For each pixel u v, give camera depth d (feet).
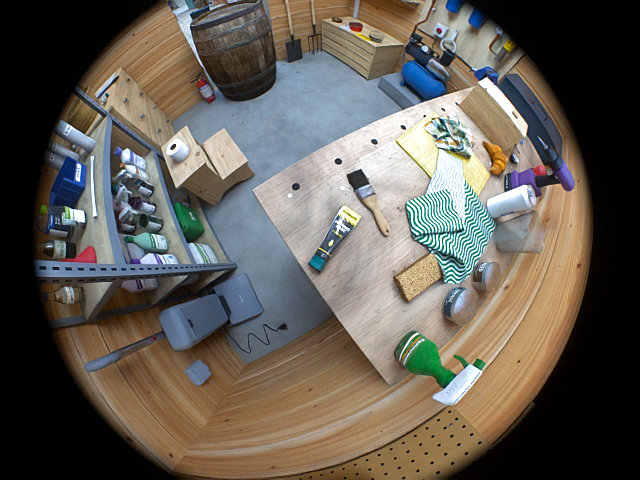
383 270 1.317
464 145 1.349
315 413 1.324
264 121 4.665
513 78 1.295
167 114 4.361
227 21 1.968
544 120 1.162
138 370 1.389
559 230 0.827
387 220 1.362
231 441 1.149
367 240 1.344
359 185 1.359
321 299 4.081
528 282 0.914
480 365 0.534
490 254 1.321
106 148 1.343
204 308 2.723
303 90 4.826
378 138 1.453
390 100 4.794
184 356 2.412
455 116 1.461
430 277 1.213
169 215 2.575
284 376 2.439
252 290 3.989
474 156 1.435
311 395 1.675
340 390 1.530
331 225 1.314
